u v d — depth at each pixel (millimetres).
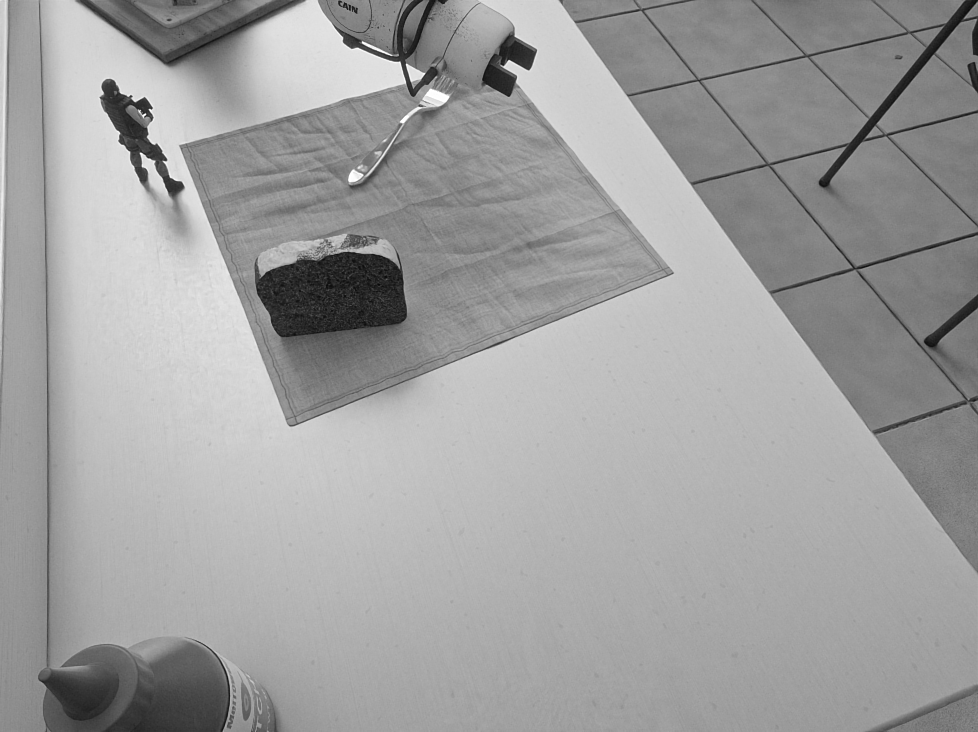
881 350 1671
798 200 1956
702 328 569
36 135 659
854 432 519
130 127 582
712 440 513
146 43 750
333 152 676
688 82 2242
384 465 496
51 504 475
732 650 433
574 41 787
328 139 686
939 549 472
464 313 570
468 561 459
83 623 434
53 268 589
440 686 418
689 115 2145
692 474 497
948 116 2161
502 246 613
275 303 519
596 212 639
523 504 482
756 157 2044
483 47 552
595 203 645
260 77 738
